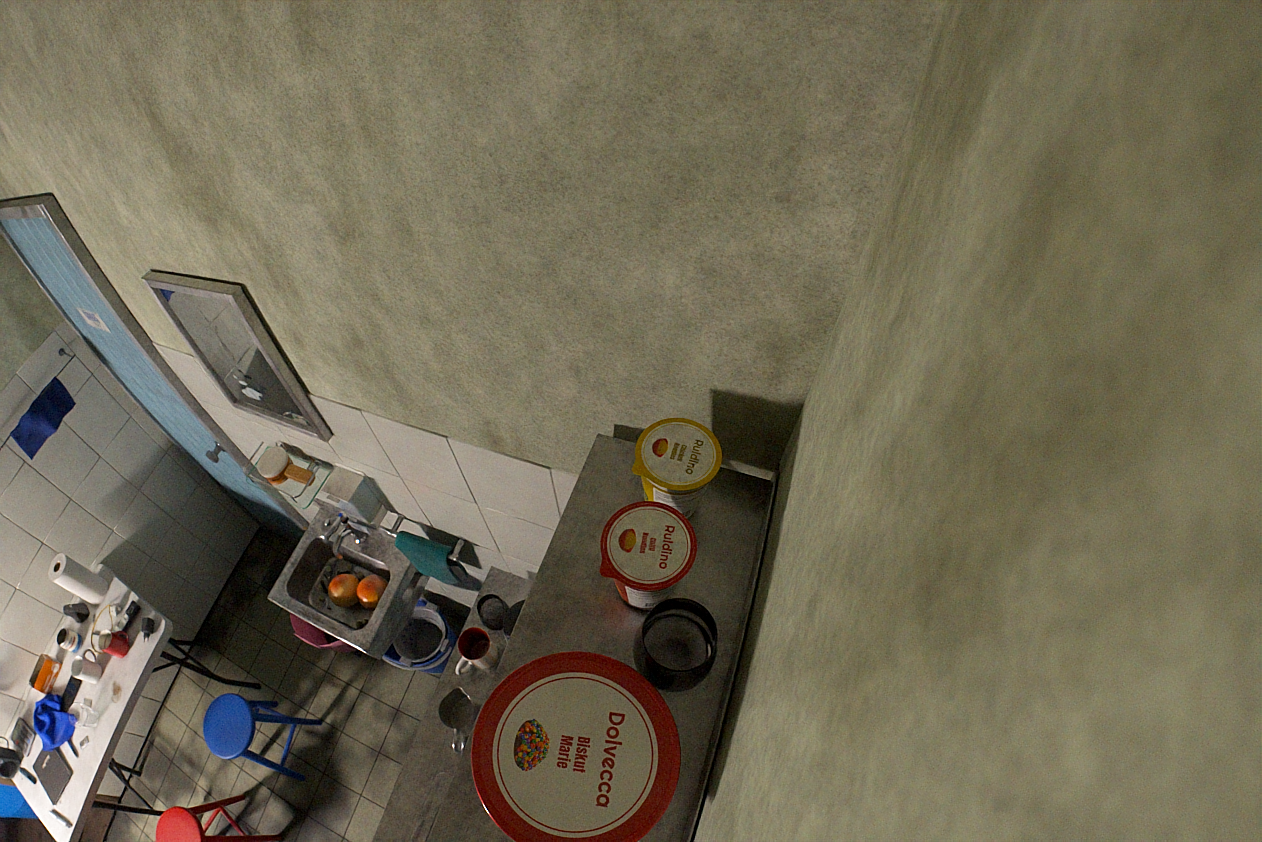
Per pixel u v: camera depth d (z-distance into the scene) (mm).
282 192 522
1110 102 81
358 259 587
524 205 464
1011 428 120
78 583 1227
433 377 749
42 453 1134
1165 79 60
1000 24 145
